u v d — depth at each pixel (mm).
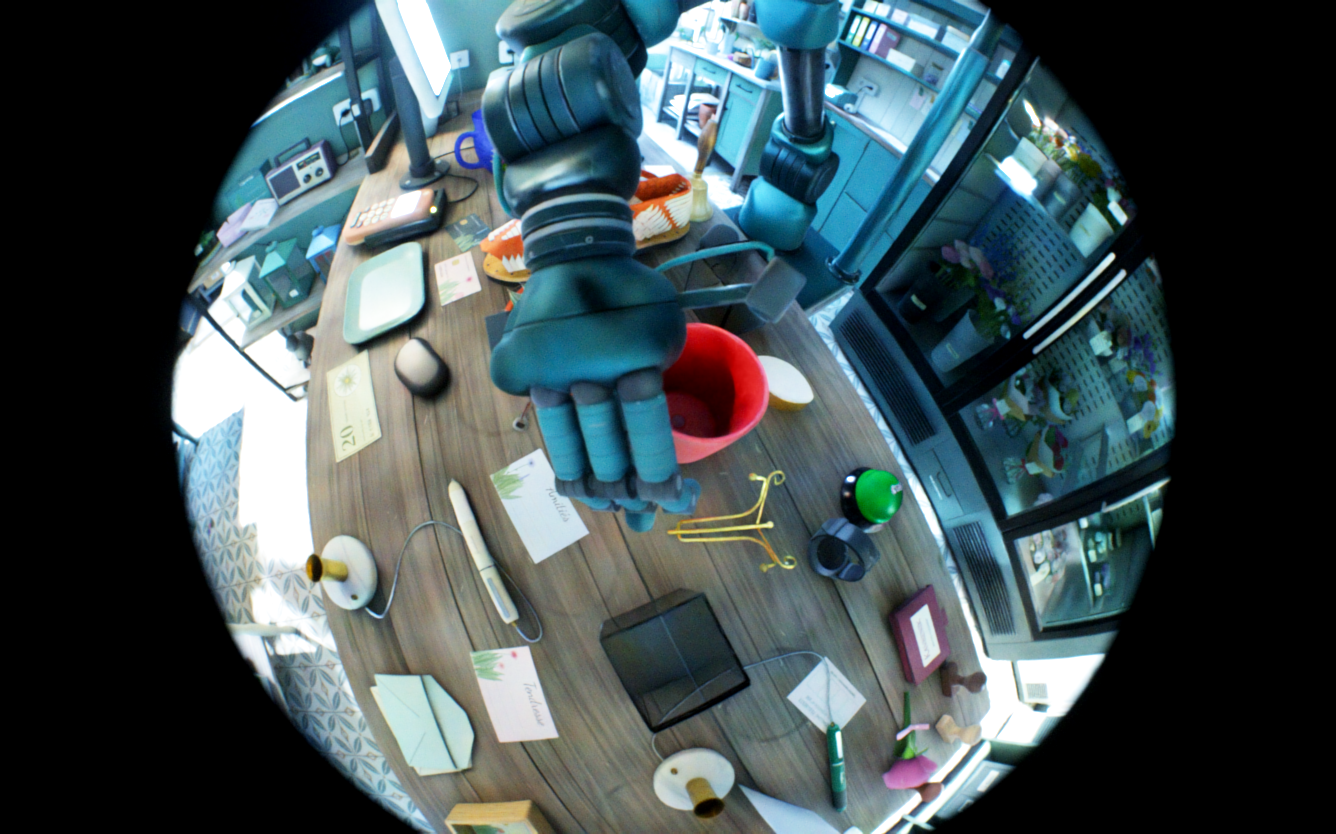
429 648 208
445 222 434
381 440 281
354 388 296
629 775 187
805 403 364
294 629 623
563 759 186
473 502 279
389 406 298
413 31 201
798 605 287
